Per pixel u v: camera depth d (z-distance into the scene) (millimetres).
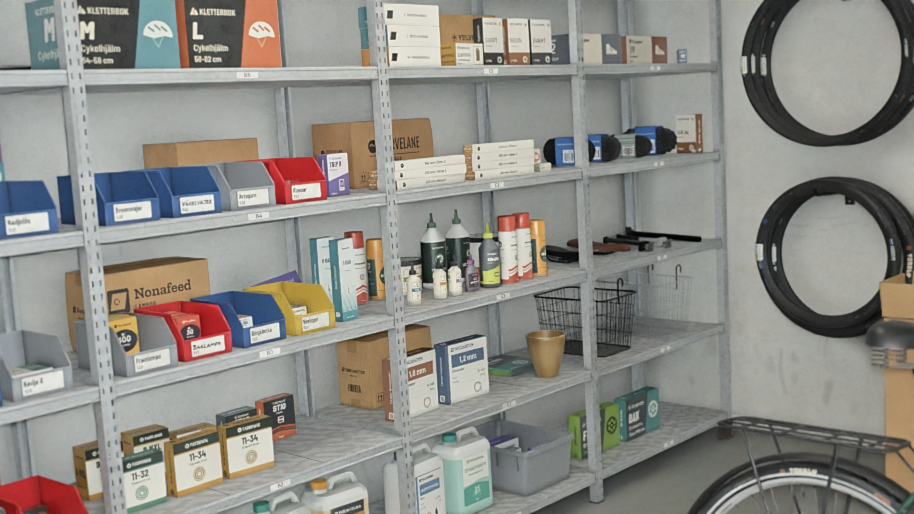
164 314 2974
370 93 4032
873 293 4622
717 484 2661
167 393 3462
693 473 4564
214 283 3573
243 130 3630
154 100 3385
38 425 3156
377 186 3575
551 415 4899
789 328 4898
